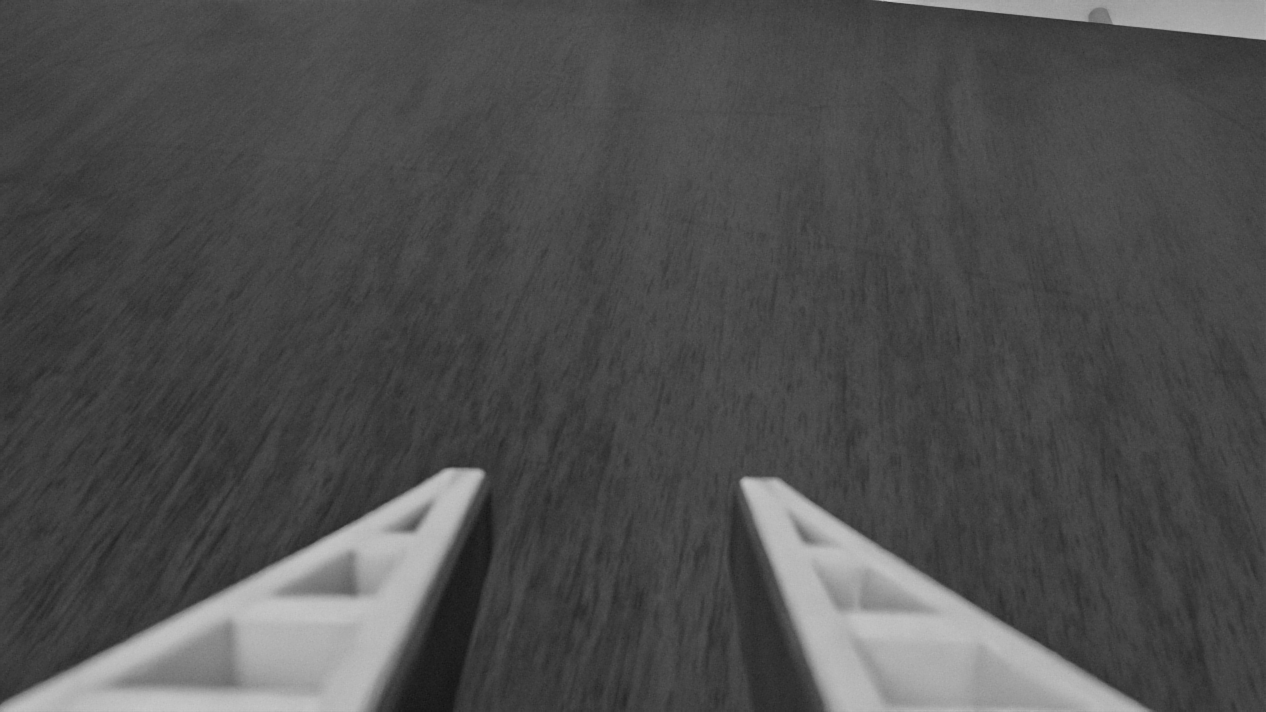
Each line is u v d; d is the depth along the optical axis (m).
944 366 0.308
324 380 0.292
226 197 0.359
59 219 0.346
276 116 0.403
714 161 0.391
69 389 0.286
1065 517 0.266
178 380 0.290
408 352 0.303
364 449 0.273
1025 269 0.347
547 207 0.363
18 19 0.458
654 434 0.282
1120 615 0.244
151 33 0.453
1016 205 0.376
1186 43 0.490
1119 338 0.321
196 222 0.348
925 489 0.271
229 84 0.421
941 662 0.076
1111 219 0.372
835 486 0.270
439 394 0.290
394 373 0.296
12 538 0.247
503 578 0.244
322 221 0.351
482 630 0.233
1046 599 0.246
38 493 0.258
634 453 0.276
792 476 0.272
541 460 0.273
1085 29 0.497
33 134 0.386
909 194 0.379
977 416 0.292
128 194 0.358
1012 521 0.264
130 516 0.253
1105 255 0.355
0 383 0.286
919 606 0.082
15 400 0.282
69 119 0.395
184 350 0.299
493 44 0.458
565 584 0.244
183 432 0.275
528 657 0.229
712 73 0.446
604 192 0.372
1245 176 0.399
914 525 0.262
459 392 0.291
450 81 0.431
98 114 0.399
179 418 0.279
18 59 0.430
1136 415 0.295
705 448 0.279
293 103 0.411
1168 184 0.392
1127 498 0.271
